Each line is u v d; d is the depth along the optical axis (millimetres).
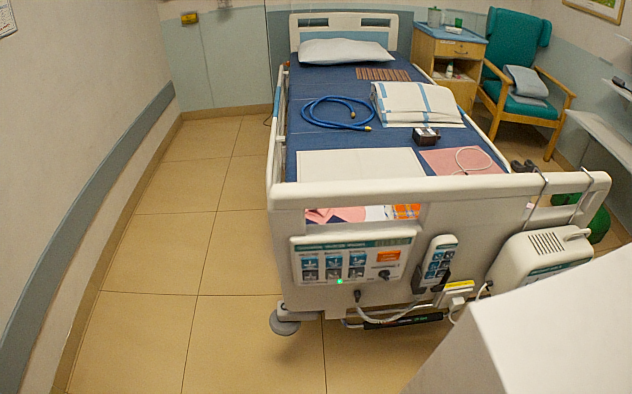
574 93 1865
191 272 1532
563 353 291
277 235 610
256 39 2398
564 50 1869
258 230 1750
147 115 2078
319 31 2244
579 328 311
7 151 847
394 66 1974
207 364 1163
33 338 865
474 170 1068
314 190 550
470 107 2263
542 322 331
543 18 2015
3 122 813
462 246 669
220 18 2250
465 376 372
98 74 1463
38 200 1034
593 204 609
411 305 795
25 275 912
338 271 665
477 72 2121
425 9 2244
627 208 1432
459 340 394
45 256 1030
